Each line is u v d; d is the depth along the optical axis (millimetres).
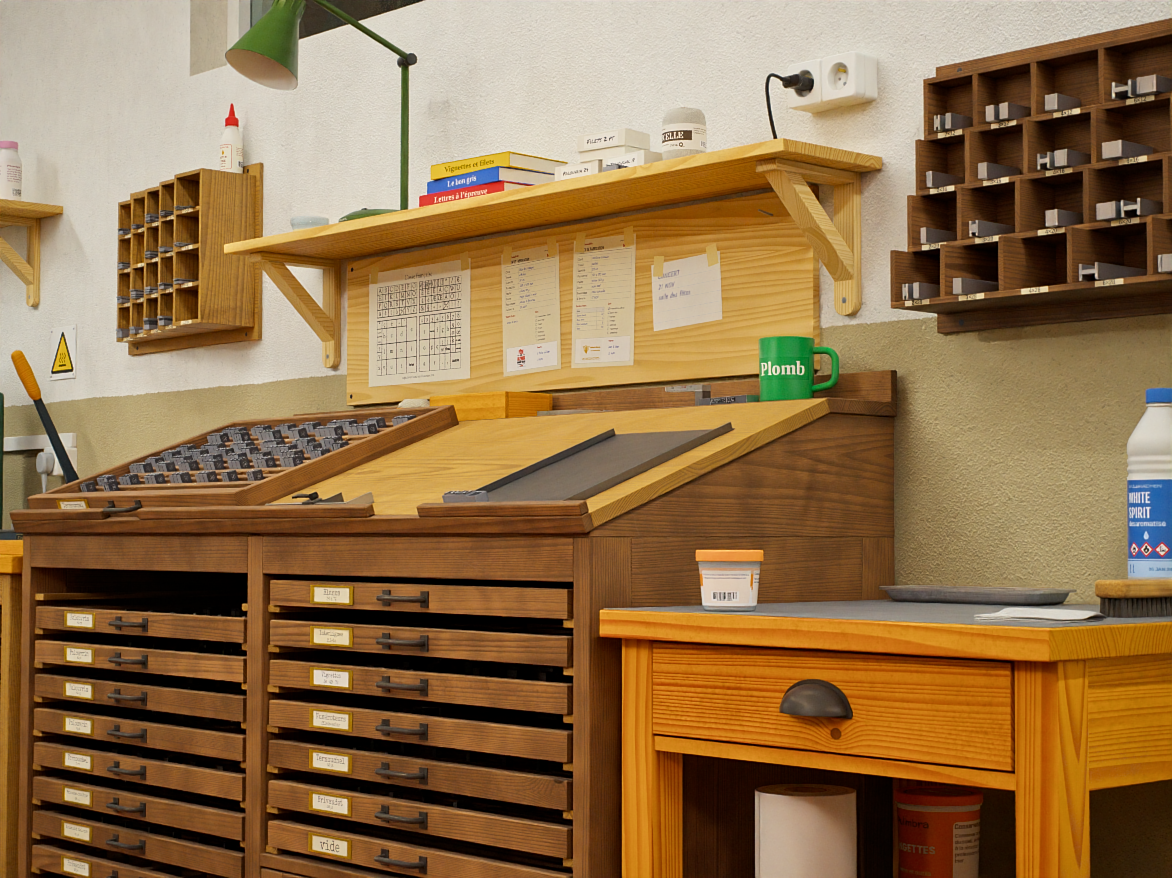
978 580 2768
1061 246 2675
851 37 2967
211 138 4251
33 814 3497
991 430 2760
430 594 2705
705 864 2593
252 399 4103
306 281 3976
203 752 3104
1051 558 2682
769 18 3089
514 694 2571
